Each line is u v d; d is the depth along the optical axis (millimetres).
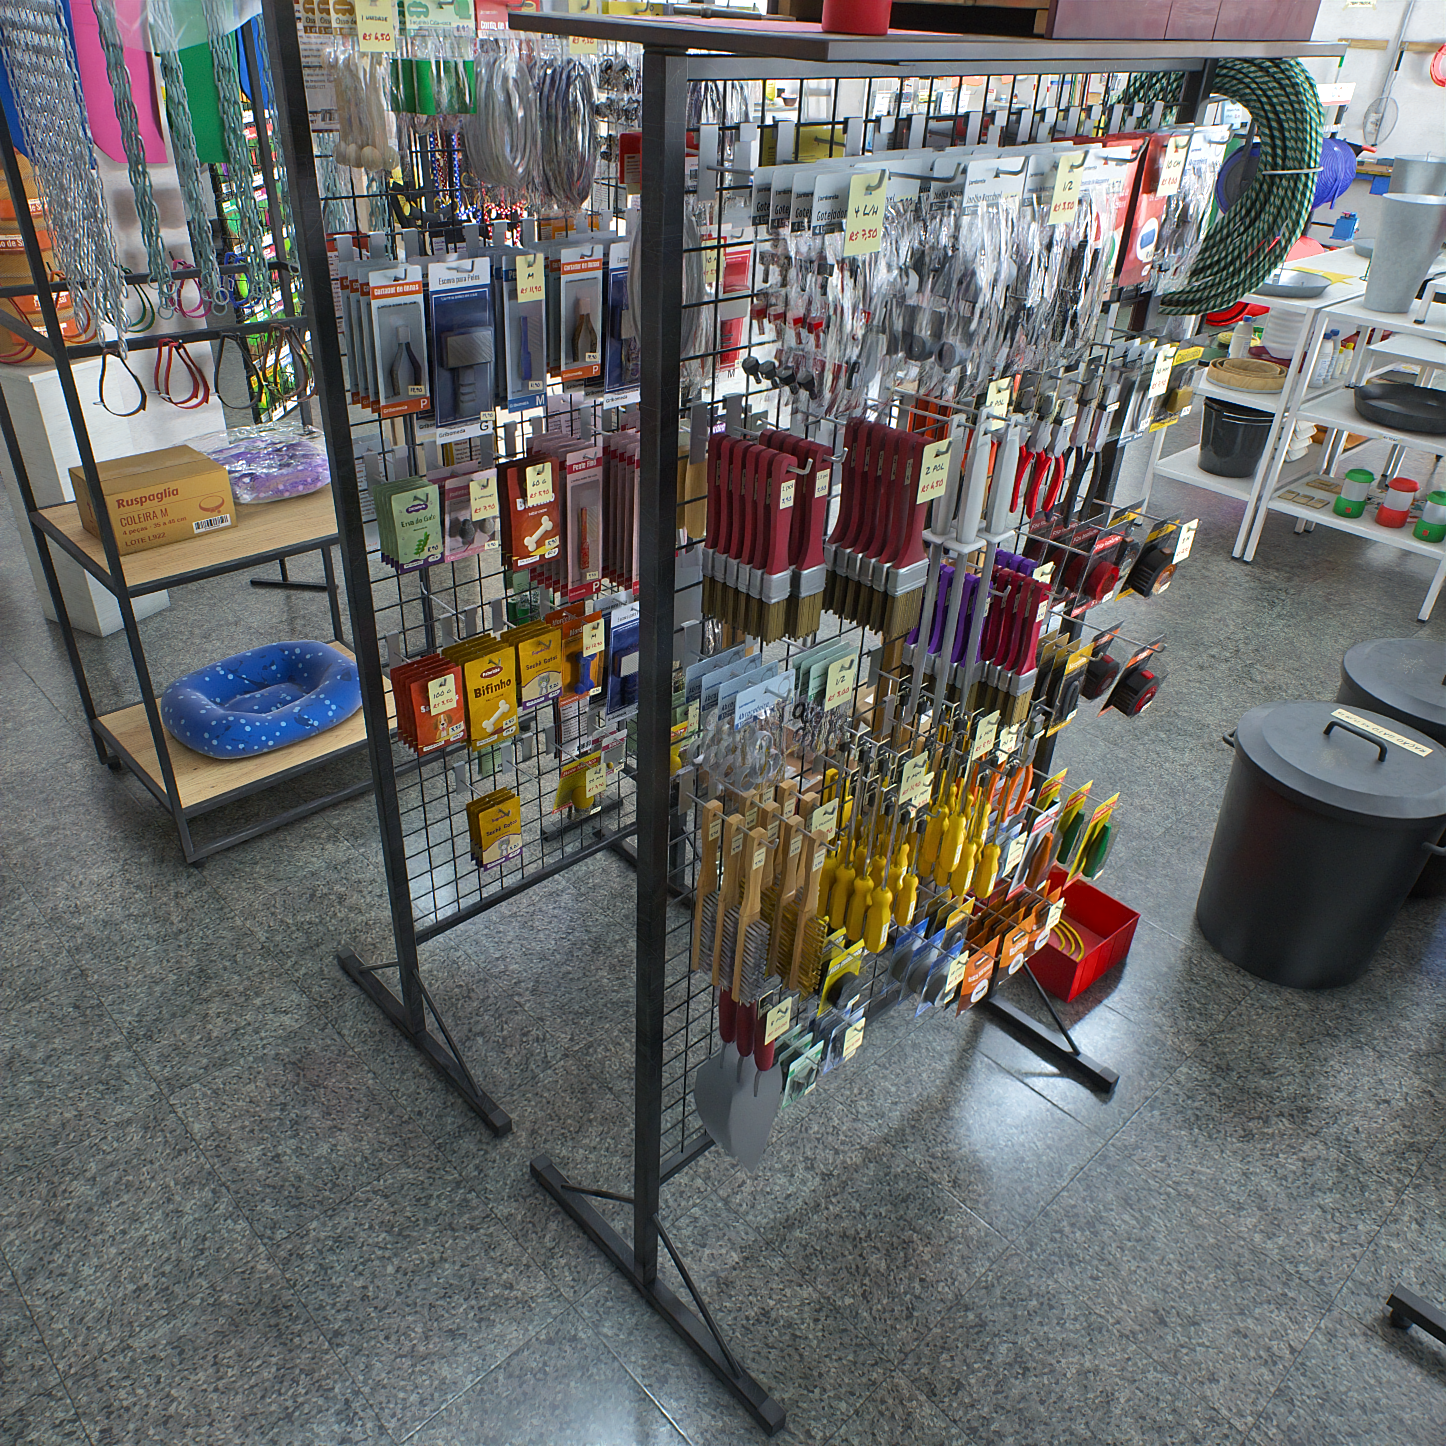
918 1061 2346
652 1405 1760
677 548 1246
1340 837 2334
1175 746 3397
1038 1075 2330
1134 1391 1811
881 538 1246
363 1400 1749
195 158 2059
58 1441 1688
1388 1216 2097
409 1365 1795
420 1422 1726
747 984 1453
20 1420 1710
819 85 12069
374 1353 1808
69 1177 2046
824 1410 1765
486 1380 1780
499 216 2561
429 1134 2149
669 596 1247
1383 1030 2479
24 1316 1838
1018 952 2088
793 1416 1755
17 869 2722
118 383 3745
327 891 2701
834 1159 2141
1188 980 2578
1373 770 2373
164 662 3550
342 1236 1971
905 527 1235
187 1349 1803
